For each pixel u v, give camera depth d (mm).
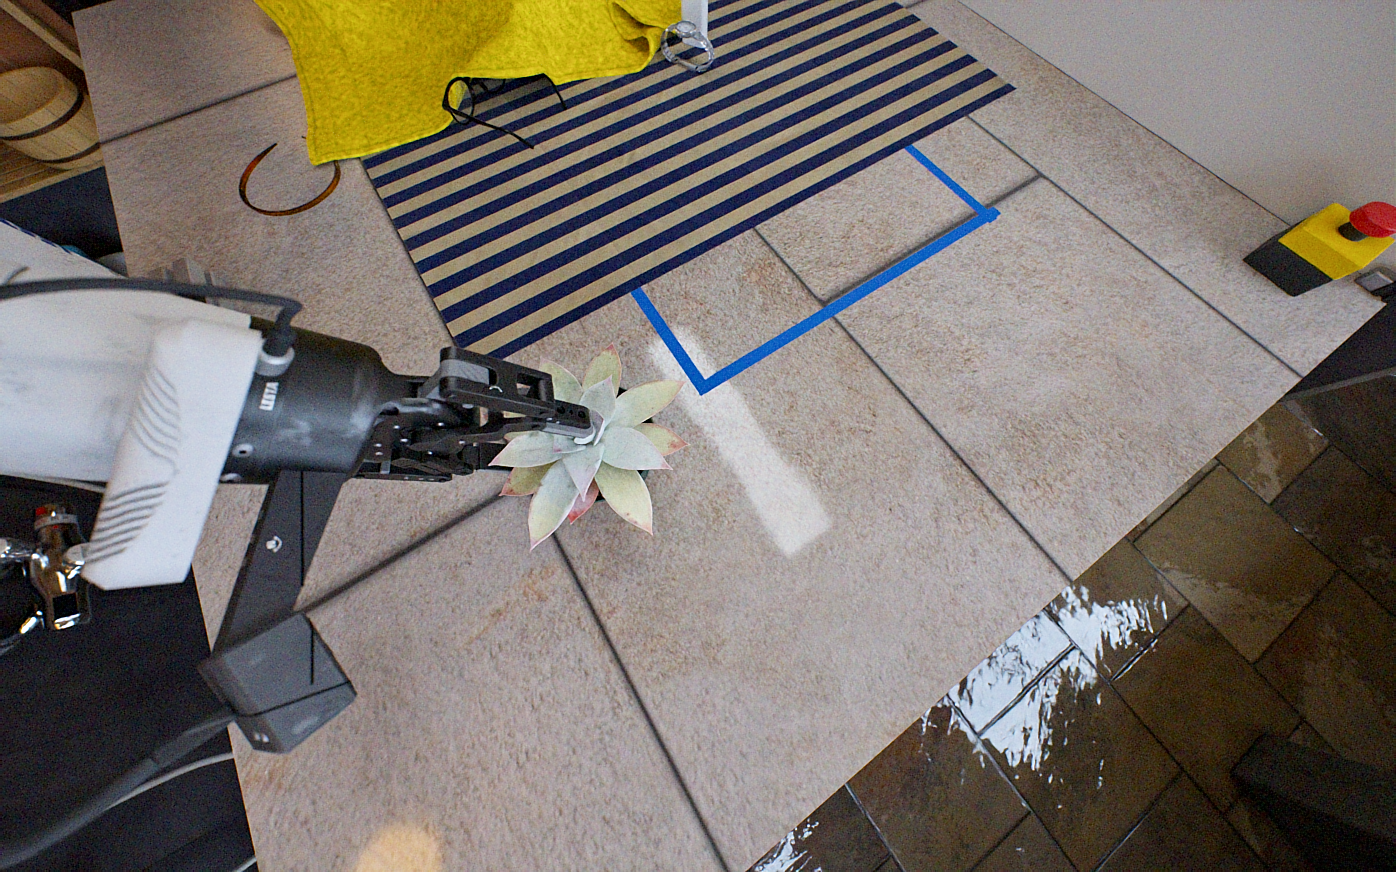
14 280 122
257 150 554
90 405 126
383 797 316
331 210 518
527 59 548
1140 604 1140
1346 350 572
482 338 453
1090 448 411
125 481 114
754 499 394
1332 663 1091
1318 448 1293
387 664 346
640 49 620
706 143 557
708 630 355
